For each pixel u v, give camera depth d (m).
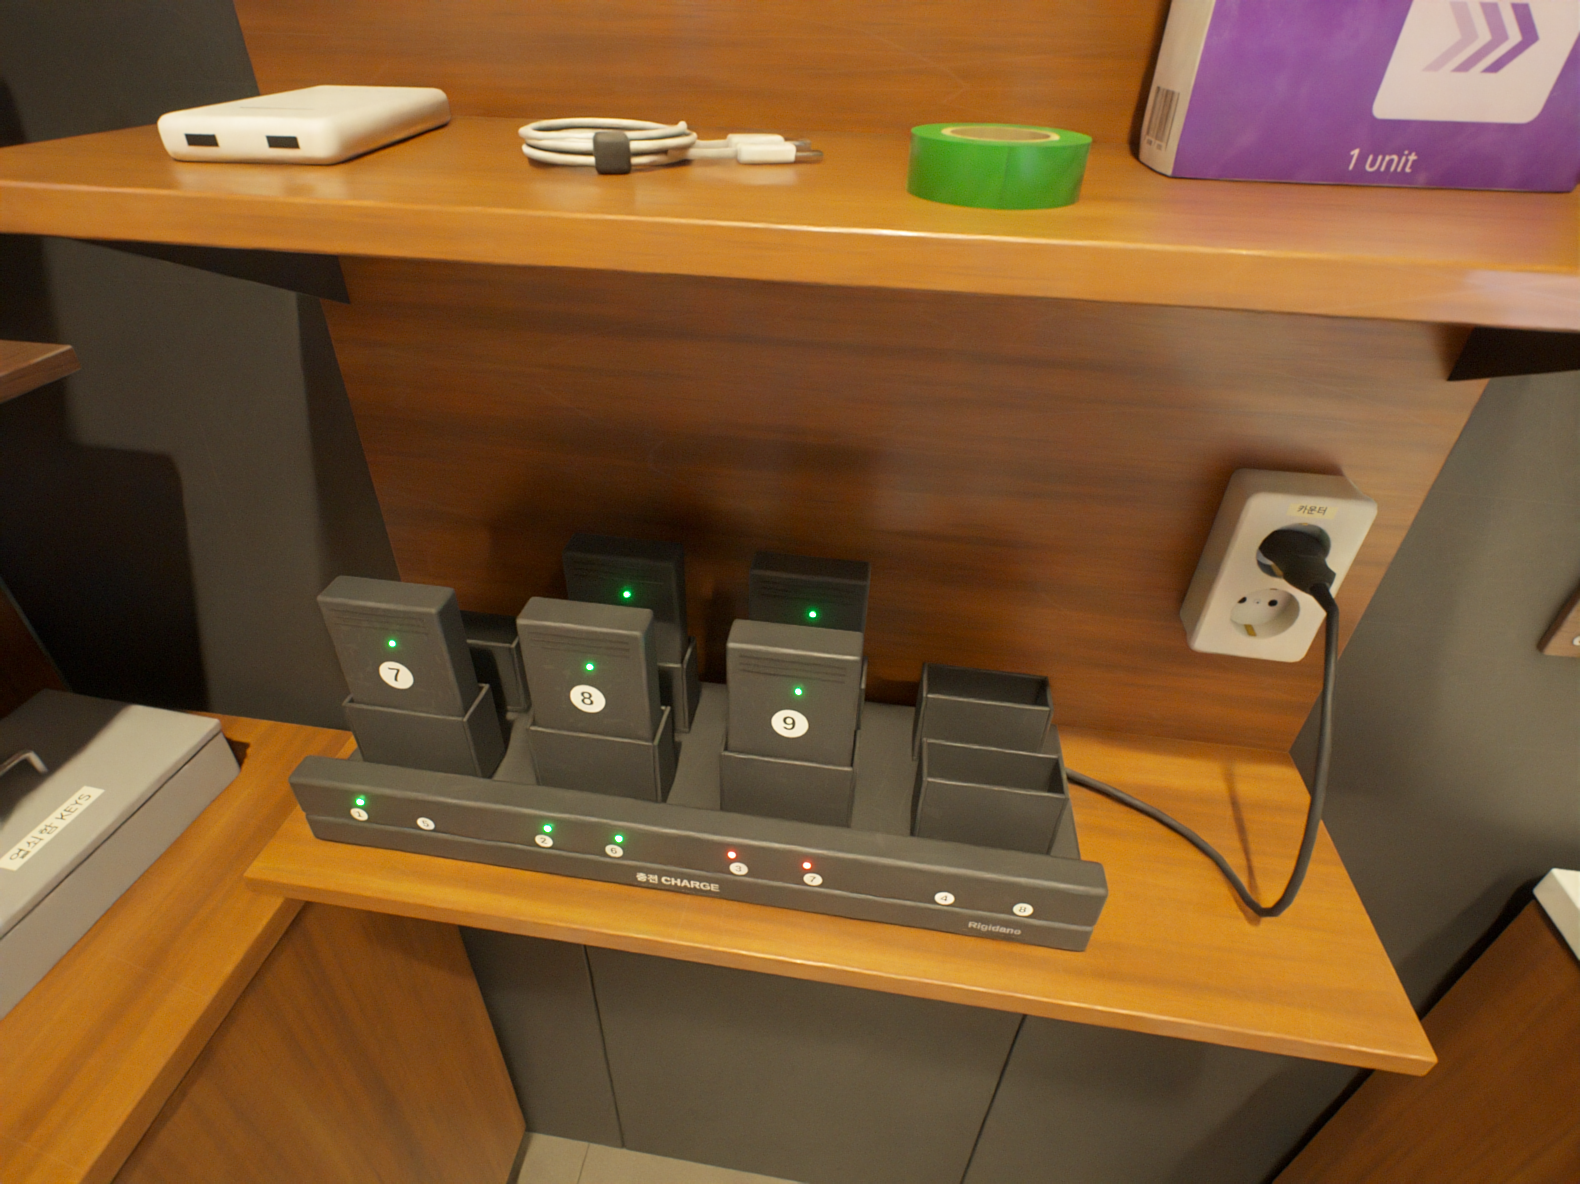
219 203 0.276
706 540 0.598
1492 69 0.303
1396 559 0.539
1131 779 0.602
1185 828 0.554
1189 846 0.555
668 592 0.525
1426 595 0.551
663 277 0.495
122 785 0.627
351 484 0.633
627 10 0.421
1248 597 0.533
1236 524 0.494
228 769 0.704
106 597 0.747
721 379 0.526
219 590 0.720
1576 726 0.591
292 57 0.457
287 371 0.585
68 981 0.566
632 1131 1.240
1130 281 0.247
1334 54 0.305
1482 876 0.687
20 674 0.782
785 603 0.516
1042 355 0.488
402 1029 0.828
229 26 0.464
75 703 0.697
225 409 0.611
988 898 0.470
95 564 0.725
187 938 0.593
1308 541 0.491
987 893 0.467
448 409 0.569
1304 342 0.462
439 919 0.516
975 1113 1.048
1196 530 0.536
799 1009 0.970
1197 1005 0.466
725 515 0.584
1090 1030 0.903
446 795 0.499
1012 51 0.406
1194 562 0.549
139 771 0.638
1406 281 0.236
